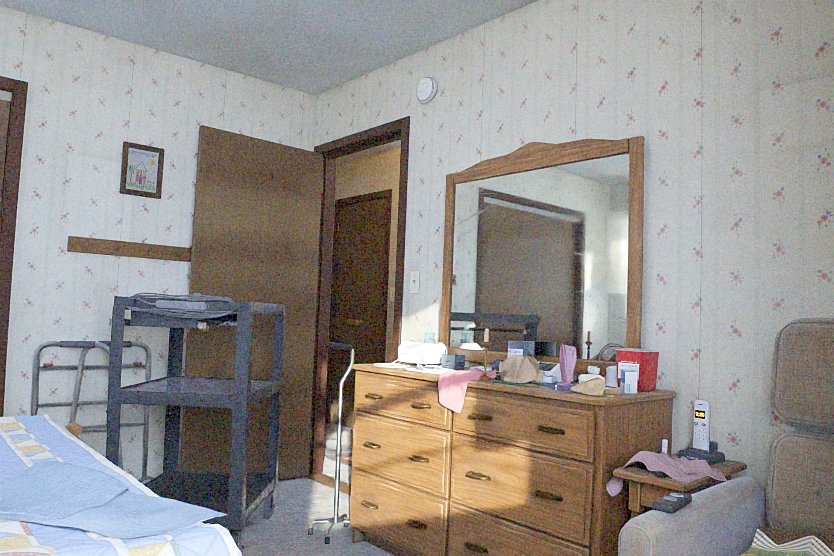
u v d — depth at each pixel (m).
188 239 3.549
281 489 3.604
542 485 2.014
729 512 1.519
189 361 3.373
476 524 2.212
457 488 2.293
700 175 2.171
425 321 3.185
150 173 3.394
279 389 3.130
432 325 3.144
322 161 3.987
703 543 1.414
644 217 2.322
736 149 2.082
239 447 2.508
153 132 3.424
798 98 1.943
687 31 2.235
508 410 2.140
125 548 0.889
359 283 5.630
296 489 3.619
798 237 1.922
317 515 3.167
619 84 2.435
